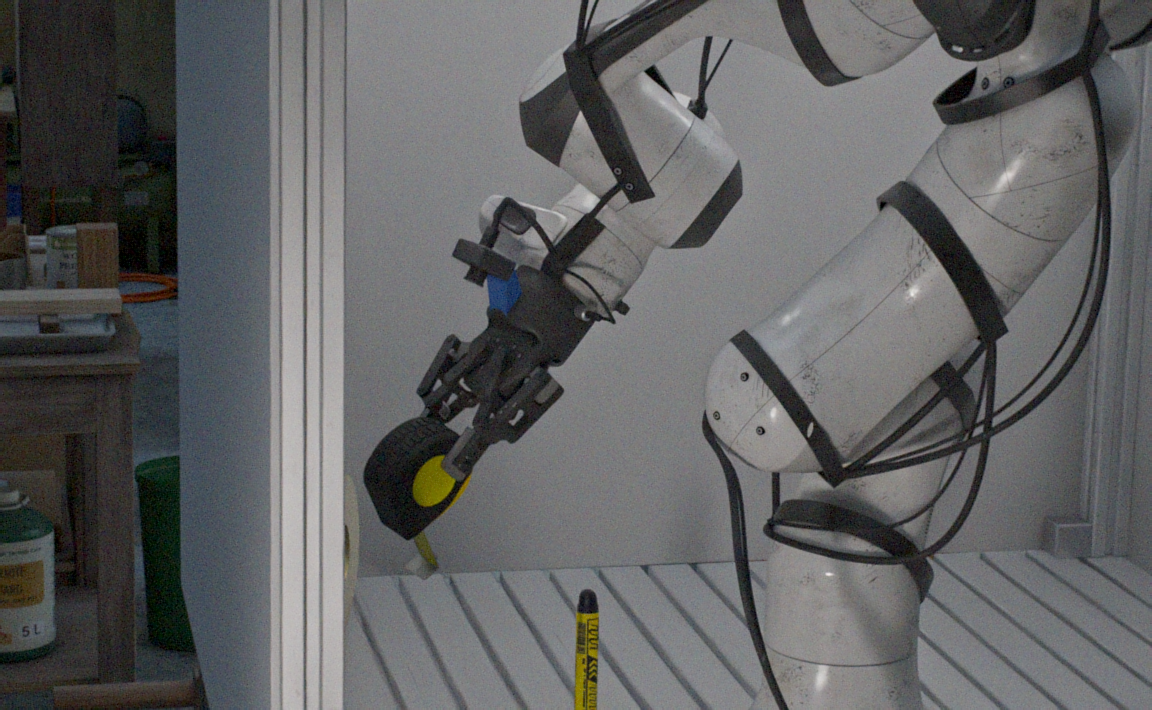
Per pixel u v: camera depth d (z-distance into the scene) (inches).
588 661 82.55
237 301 70.33
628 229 78.89
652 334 100.46
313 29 60.51
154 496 202.14
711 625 94.70
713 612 96.29
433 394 79.66
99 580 167.78
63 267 183.20
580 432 100.62
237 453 71.43
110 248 178.87
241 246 68.70
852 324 67.45
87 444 190.29
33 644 174.37
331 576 62.89
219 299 76.59
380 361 98.32
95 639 179.52
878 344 67.35
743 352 67.74
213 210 78.14
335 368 61.88
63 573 201.18
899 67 100.47
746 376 67.47
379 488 77.22
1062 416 104.94
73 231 184.91
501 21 96.72
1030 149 64.38
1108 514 104.91
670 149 75.70
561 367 99.93
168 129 385.22
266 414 62.77
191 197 87.77
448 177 97.47
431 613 95.40
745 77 99.21
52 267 183.68
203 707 97.23
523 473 100.45
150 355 318.58
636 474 101.47
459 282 98.38
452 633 93.07
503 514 100.61
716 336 101.04
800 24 70.26
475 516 100.38
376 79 96.14
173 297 356.93
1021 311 103.63
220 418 77.22
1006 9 63.28
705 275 100.45
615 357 100.32
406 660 89.93
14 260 181.80
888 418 68.90
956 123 65.65
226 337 74.32
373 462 77.42
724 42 98.75
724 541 102.83
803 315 68.04
